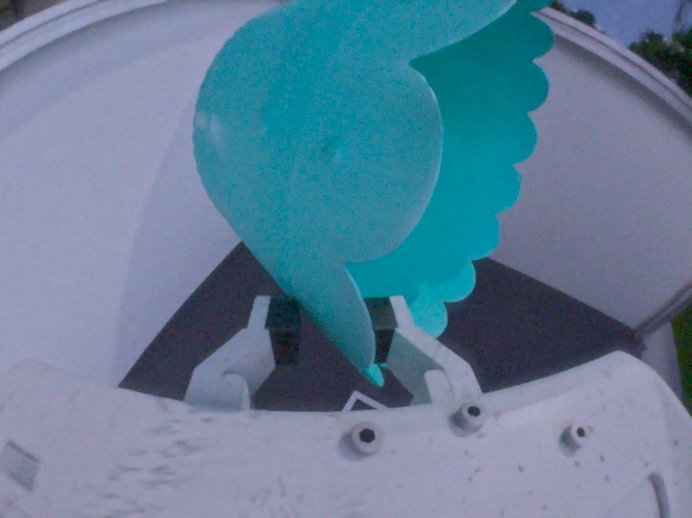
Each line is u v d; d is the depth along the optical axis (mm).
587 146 353
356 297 56
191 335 496
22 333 201
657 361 1117
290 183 61
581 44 225
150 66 269
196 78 351
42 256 223
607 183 367
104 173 282
